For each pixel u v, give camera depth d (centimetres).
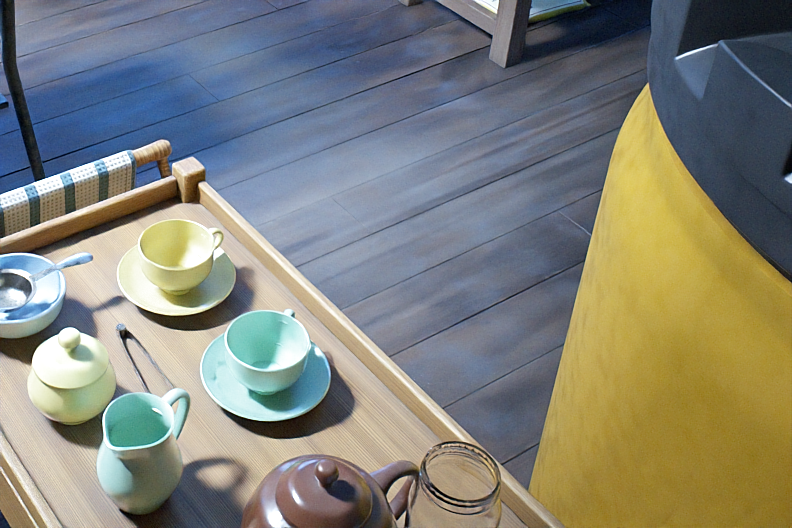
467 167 284.8
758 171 103.5
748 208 106.4
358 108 304.9
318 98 308.5
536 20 340.2
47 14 342.8
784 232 102.8
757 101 102.5
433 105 306.3
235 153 288.6
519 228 266.4
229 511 118.1
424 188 278.0
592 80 316.7
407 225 267.0
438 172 283.1
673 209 121.1
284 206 272.1
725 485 114.6
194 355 135.3
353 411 128.7
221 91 310.8
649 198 125.9
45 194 154.1
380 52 327.4
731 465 113.3
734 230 112.6
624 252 128.3
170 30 336.1
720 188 109.9
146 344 136.6
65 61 322.2
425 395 126.7
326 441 125.4
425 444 125.1
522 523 117.2
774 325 107.7
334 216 269.3
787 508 108.6
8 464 119.1
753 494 111.7
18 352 135.4
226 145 291.3
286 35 334.4
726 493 114.7
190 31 335.7
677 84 115.5
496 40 320.4
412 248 260.6
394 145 291.8
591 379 137.8
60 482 120.8
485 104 306.9
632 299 125.9
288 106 305.4
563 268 255.6
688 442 118.3
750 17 112.0
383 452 124.2
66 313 140.6
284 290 144.2
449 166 285.1
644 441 125.5
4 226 153.0
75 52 326.0
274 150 289.8
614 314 130.8
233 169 283.4
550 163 286.4
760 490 110.8
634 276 125.4
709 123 109.5
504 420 221.1
